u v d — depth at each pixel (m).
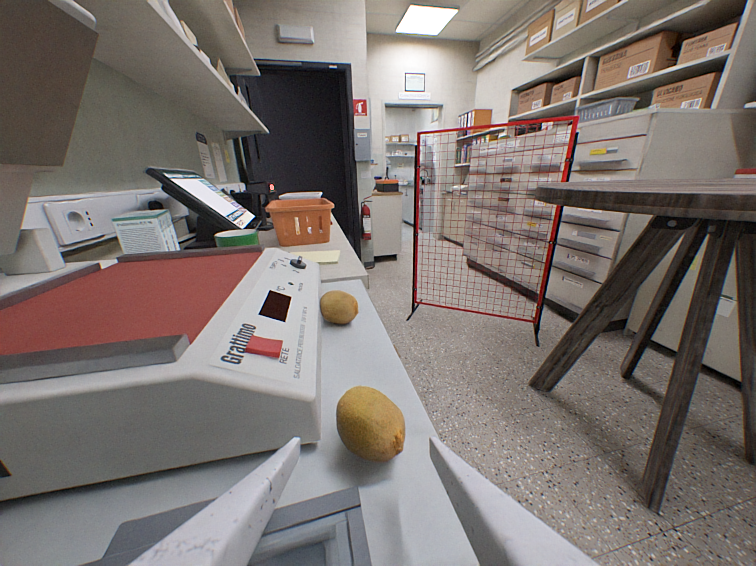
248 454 0.206
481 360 1.687
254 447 0.194
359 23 2.612
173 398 0.169
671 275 1.126
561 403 1.357
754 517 0.895
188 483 0.187
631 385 1.455
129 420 0.168
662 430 0.923
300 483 0.185
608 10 1.994
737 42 1.402
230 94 1.023
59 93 0.295
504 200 2.620
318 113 3.816
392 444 0.178
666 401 0.939
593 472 1.043
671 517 0.902
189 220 1.119
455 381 1.524
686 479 1.010
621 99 1.682
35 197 0.471
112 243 0.686
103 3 0.488
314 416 0.195
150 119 0.943
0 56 0.235
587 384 1.471
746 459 1.055
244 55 1.492
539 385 1.425
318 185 4.130
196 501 0.176
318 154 3.989
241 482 0.101
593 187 0.893
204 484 0.186
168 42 0.630
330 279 0.560
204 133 1.433
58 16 0.262
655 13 2.013
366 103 2.848
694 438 1.161
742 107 1.536
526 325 2.054
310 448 0.209
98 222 0.593
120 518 0.169
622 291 1.109
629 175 1.574
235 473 0.192
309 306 0.316
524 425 1.246
